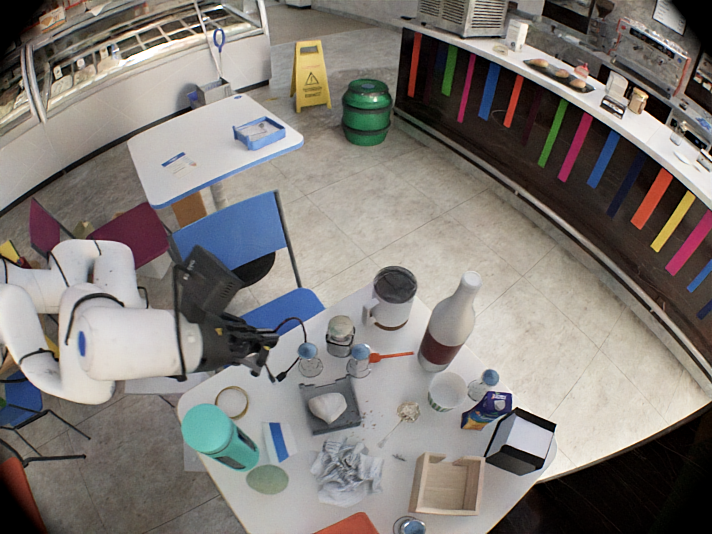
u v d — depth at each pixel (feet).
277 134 4.076
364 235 6.600
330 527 1.670
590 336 5.388
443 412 2.267
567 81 5.035
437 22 5.964
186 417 1.501
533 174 6.477
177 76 8.395
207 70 8.879
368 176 7.687
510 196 7.278
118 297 1.879
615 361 5.067
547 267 6.319
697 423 1.146
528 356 5.174
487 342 5.328
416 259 6.299
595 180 5.342
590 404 4.617
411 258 6.308
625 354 5.142
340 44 13.835
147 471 3.810
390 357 2.509
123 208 6.942
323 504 1.867
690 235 4.067
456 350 2.166
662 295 4.973
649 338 5.330
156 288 5.688
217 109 4.740
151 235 4.458
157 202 3.448
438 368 2.374
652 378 4.806
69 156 7.551
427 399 2.325
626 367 4.982
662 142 4.158
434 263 6.259
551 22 8.938
